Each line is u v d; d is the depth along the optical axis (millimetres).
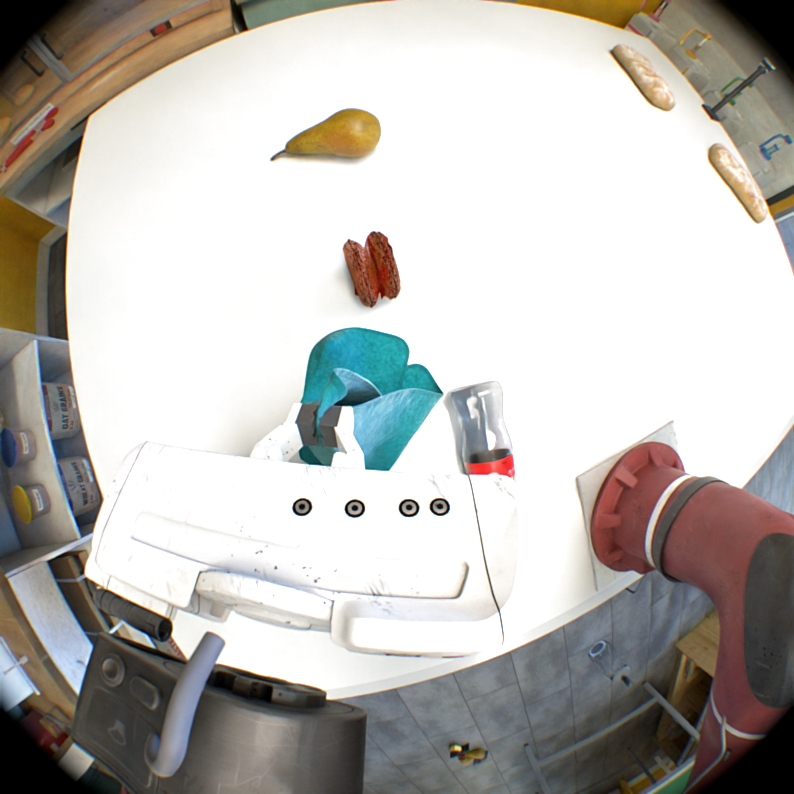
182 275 382
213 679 64
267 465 136
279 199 392
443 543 112
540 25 435
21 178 438
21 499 570
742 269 436
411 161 402
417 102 407
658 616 1276
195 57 392
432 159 404
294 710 61
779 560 111
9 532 624
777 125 432
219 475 130
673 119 444
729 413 421
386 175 400
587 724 1235
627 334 410
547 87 422
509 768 1199
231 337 384
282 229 391
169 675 54
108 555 92
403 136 403
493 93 415
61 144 463
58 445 1036
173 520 113
